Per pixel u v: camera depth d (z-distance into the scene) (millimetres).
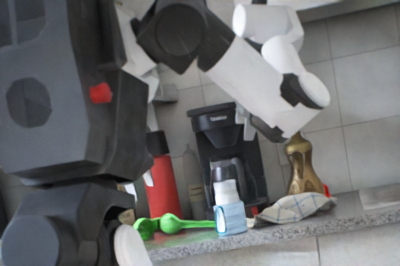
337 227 1896
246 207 2202
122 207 1516
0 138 1358
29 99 1467
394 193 2332
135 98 1442
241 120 1871
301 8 2111
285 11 1672
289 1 2112
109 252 1394
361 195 2271
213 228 2183
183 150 2521
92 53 1350
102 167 1383
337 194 2460
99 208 1375
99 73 1366
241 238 1934
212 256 1994
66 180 1444
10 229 1284
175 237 2136
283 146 2465
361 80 2405
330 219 1914
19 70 1319
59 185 1431
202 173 2526
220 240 1943
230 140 2229
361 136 2435
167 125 2514
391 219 1875
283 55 1598
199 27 1340
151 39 1356
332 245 1946
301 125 1536
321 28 2394
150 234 2217
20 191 2624
